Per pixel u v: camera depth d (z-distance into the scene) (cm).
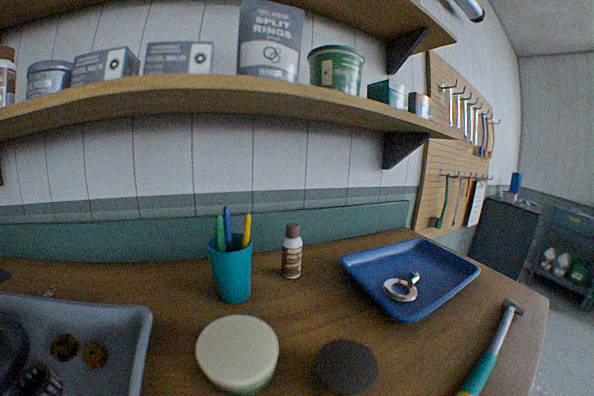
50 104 11.3
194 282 33.3
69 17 15.2
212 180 41.0
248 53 22.4
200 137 37.9
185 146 37.1
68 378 7.6
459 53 64.9
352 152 52.9
